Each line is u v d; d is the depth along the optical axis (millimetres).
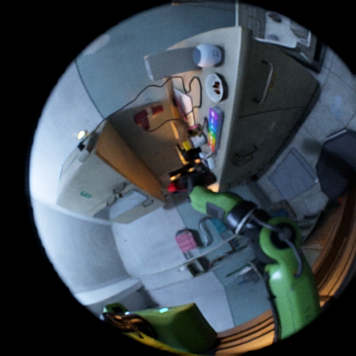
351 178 226
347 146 212
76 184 255
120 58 171
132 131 619
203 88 273
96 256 649
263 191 1667
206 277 1125
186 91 392
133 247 1281
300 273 54
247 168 824
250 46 86
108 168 360
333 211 472
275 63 140
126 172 509
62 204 199
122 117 488
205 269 1154
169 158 1095
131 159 654
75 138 299
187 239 1319
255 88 213
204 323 100
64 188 195
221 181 659
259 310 340
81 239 553
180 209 1600
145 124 449
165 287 1003
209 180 647
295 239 87
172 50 124
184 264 1137
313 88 278
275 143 705
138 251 1260
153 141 810
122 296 444
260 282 762
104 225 1197
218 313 491
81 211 365
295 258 74
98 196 419
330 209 536
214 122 293
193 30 191
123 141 600
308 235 602
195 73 251
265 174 1441
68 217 475
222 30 67
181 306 155
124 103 425
